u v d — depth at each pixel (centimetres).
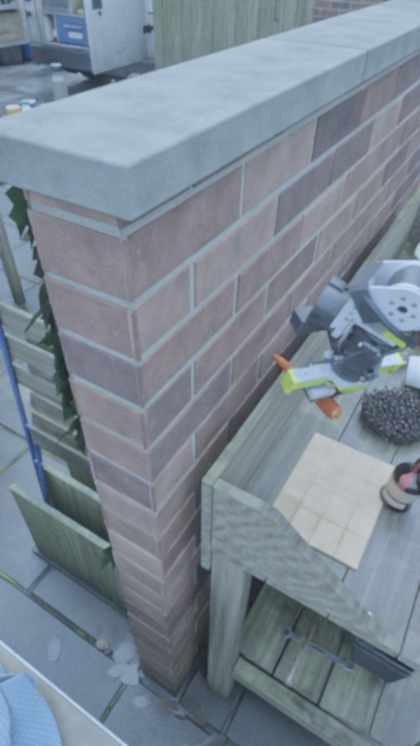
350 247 120.7
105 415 62.7
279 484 91.1
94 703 137.9
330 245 104.3
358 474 92.4
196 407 71.1
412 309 54.1
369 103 89.9
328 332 69.8
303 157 71.7
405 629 72.5
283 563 72.7
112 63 486.8
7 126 41.7
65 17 574.8
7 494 188.1
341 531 83.6
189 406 69.3
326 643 122.6
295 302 96.2
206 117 44.4
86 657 146.5
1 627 152.4
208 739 131.8
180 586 99.8
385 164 121.0
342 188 95.1
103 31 462.9
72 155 37.4
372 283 60.3
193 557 100.3
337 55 67.3
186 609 111.5
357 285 55.1
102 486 76.9
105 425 64.3
